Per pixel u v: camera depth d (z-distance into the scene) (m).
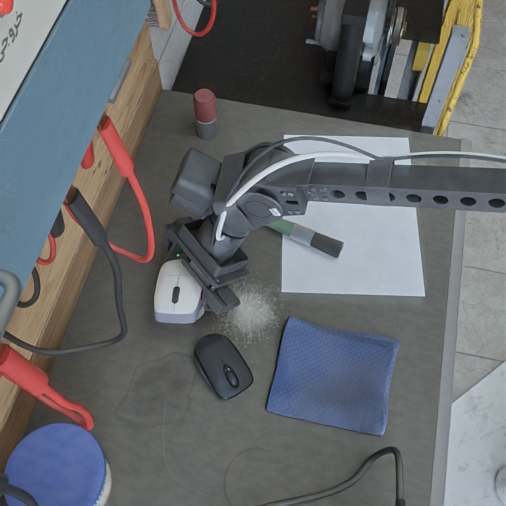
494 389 1.707
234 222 0.729
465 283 1.877
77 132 0.393
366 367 0.864
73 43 0.364
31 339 0.793
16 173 0.329
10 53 0.302
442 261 0.951
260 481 0.799
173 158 1.049
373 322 0.903
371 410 0.822
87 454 0.738
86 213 0.482
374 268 0.945
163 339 0.893
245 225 0.735
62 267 0.844
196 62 1.252
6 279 0.290
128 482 0.799
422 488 0.793
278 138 1.068
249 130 1.077
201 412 0.842
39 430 0.750
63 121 0.371
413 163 1.040
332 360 0.870
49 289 0.817
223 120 1.088
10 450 0.796
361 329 0.898
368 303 0.918
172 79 1.228
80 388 0.859
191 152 0.747
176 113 1.097
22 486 0.721
